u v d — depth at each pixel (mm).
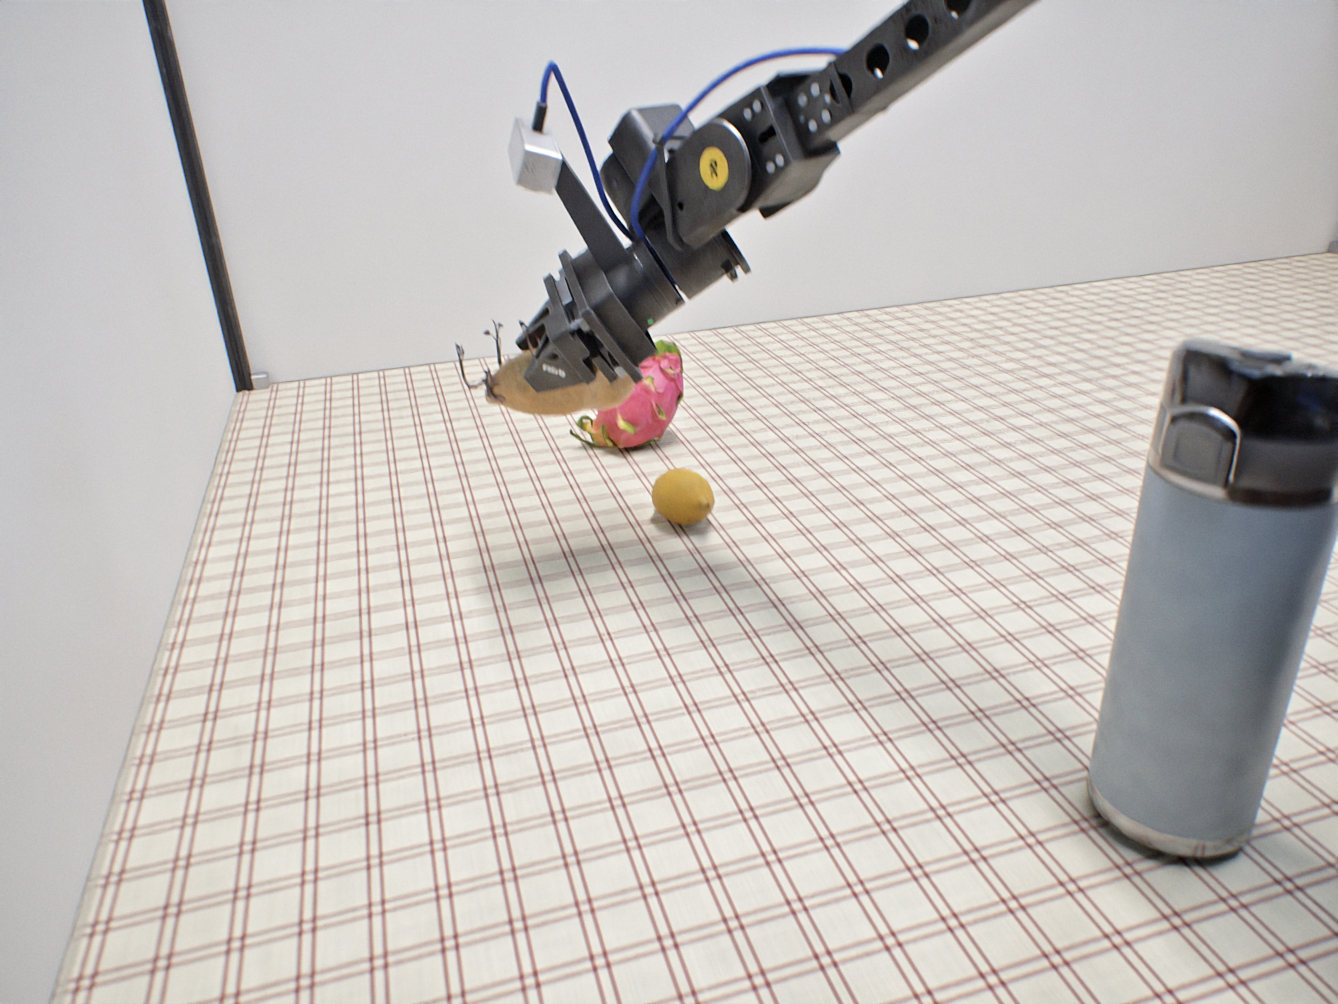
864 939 462
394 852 524
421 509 908
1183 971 440
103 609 609
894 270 1459
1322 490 403
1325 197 1635
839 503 882
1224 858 497
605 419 994
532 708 632
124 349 755
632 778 568
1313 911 466
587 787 563
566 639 702
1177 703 458
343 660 690
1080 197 1500
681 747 591
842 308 1459
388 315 1274
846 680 645
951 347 1286
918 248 1456
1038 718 602
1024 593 732
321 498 939
